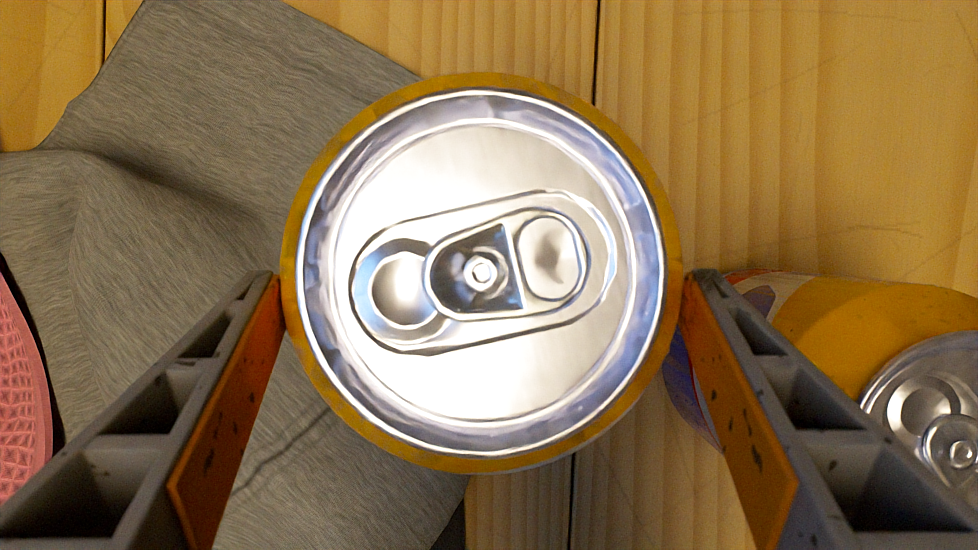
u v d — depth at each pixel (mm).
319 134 257
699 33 261
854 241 265
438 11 260
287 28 256
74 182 230
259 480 219
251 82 257
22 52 261
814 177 264
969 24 260
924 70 261
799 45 261
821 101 262
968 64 261
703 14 260
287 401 226
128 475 82
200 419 85
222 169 258
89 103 258
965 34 261
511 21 261
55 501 77
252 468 219
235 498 224
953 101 262
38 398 244
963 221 265
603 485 270
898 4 260
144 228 222
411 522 234
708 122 263
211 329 102
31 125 263
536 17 260
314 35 256
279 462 220
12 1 260
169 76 256
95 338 216
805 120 262
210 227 232
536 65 261
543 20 260
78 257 220
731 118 262
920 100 262
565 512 271
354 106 256
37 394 244
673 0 260
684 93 262
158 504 74
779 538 82
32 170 230
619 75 262
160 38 255
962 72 261
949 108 262
